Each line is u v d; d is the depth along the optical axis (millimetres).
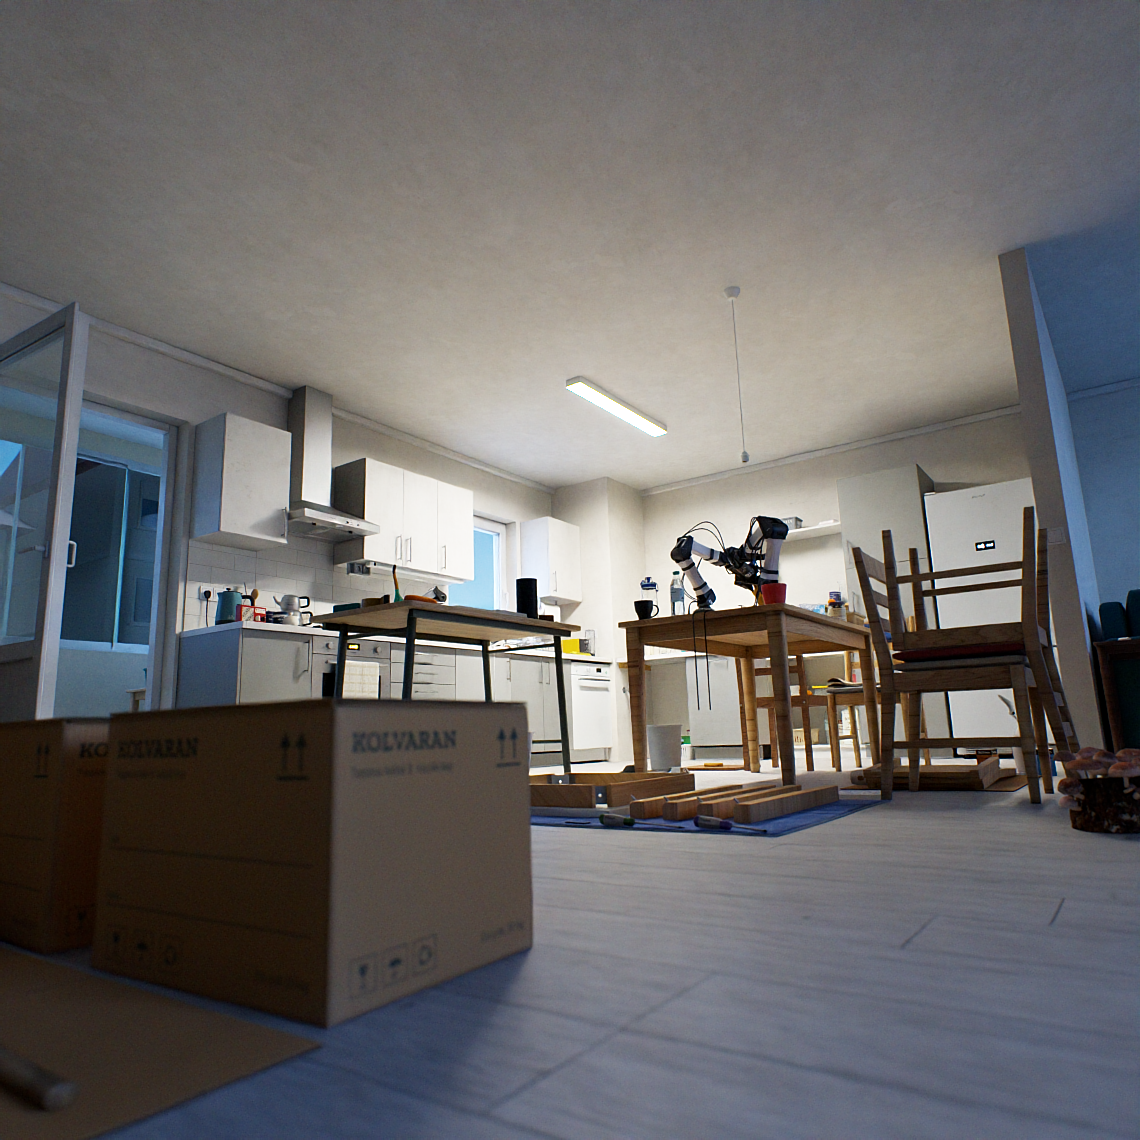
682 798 2570
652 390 5699
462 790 924
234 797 856
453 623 3498
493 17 2698
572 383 5454
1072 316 4835
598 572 7478
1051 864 1449
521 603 3693
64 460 3364
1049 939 959
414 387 5528
